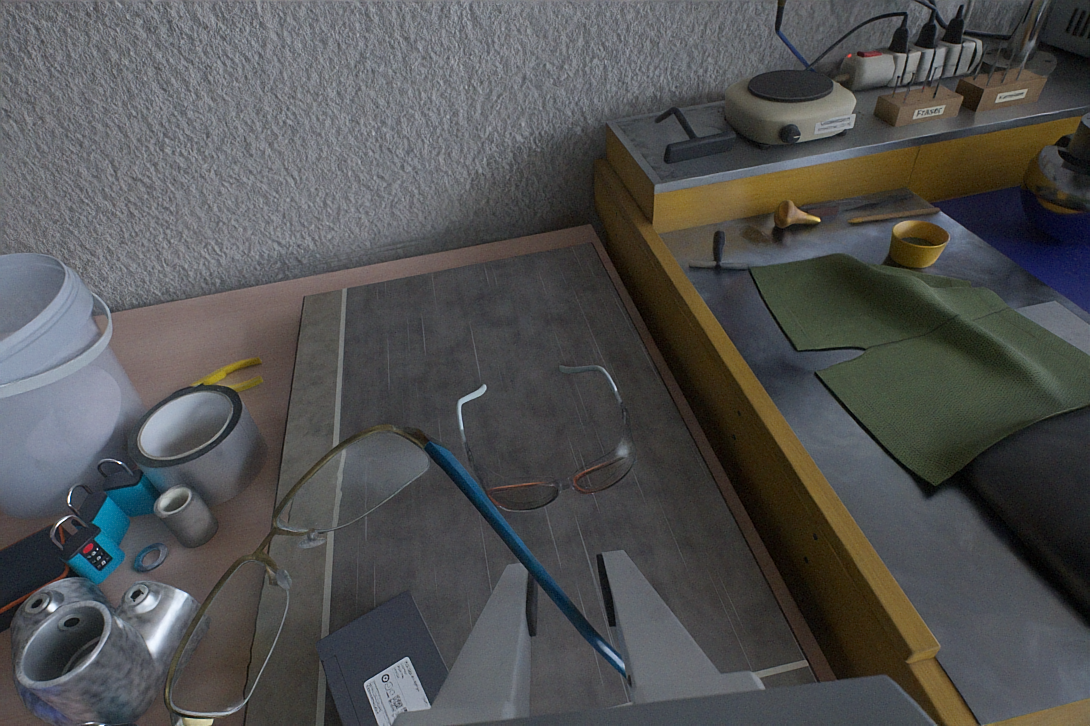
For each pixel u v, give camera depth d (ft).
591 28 2.729
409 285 2.625
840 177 2.517
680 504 1.705
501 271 2.634
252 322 2.795
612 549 1.625
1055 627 1.276
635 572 0.571
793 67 3.013
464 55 2.705
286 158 2.848
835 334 1.974
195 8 2.416
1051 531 1.354
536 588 0.617
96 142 2.658
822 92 2.425
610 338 2.246
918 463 1.582
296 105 2.710
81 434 2.047
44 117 2.562
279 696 1.433
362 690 1.337
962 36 2.865
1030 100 2.573
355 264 3.265
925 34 2.773
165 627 1.581
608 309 2.371
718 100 3.051
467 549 1.667
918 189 2.628
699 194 2.446
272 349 2.635
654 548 1.615
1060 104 2.541
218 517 2.012
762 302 2.140
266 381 2.486
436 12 2.578
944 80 2.837
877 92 2.811
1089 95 2.576
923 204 2.496
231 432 1.975
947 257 2.224
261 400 2.406
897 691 0.285
